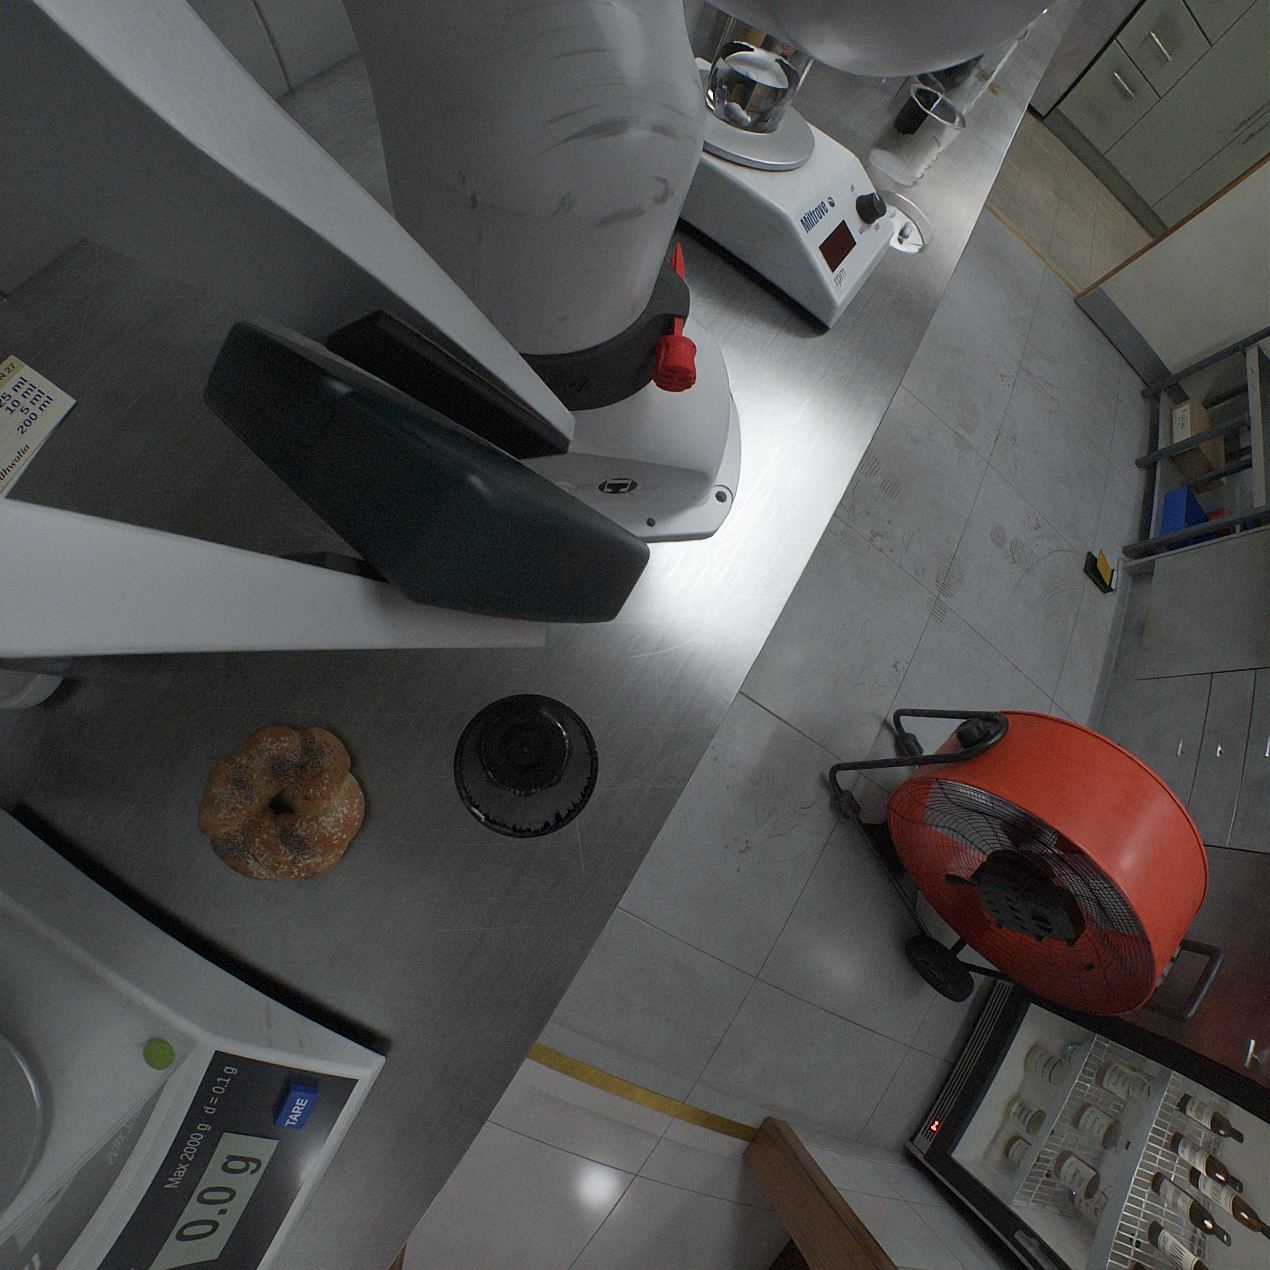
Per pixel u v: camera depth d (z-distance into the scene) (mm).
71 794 244
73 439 260
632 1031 1163
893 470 1530
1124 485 1879
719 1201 1157
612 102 114
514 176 121
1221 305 1537
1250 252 1366
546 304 171
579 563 54
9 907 178
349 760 280
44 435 252
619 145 121
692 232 391
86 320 266
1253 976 798
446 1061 282
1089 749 817
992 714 979
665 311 219
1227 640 1241
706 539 360
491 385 57
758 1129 1205
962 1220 1002
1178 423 1850
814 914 1307
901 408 1573
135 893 248
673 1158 1145
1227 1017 801
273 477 294
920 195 481
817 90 473
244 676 280
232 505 287
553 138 115
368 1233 252
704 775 1275
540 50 101
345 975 275
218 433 288
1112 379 1983
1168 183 2240
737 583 362
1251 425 1390
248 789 251
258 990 261
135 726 260
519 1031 295
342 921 278
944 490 1575
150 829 256
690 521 349
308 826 256
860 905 1342
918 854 1280
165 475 277
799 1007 1270
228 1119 201
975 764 921
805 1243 864
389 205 330
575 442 256
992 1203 949
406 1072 276
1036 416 1760
